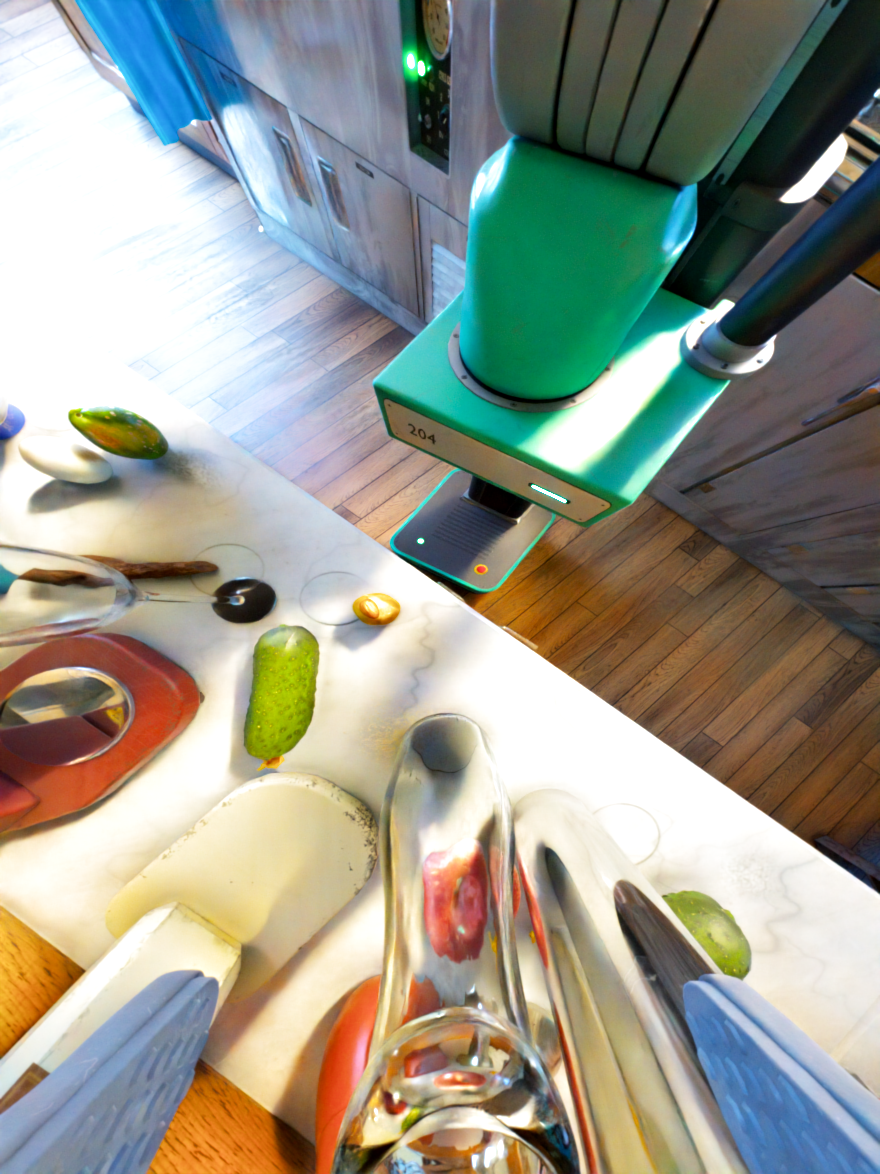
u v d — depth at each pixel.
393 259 1.027
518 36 0.098
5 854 0.215
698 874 0.235
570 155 0.130
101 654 0.208
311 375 1.243
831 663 1.212
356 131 0.773
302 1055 0.210
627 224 0.141
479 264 0.167
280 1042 0.210
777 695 1.188
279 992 0.214
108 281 1.247
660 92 0.101
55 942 0.211
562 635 1.174
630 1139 0.082
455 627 0.247
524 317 0.181
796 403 0.709
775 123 0.176
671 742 1.149
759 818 0.242
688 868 0.235
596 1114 0.091
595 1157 0.086
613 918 0.133
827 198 0.469
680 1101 0.083
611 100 0.106
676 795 0.241
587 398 0.244
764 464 0.870
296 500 0.253
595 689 1.158
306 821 0.208
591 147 0.123
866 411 0.650
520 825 0.209
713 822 0.240
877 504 0.786
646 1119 0.083
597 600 1.196
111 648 0.209
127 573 0.222
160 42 0.854
